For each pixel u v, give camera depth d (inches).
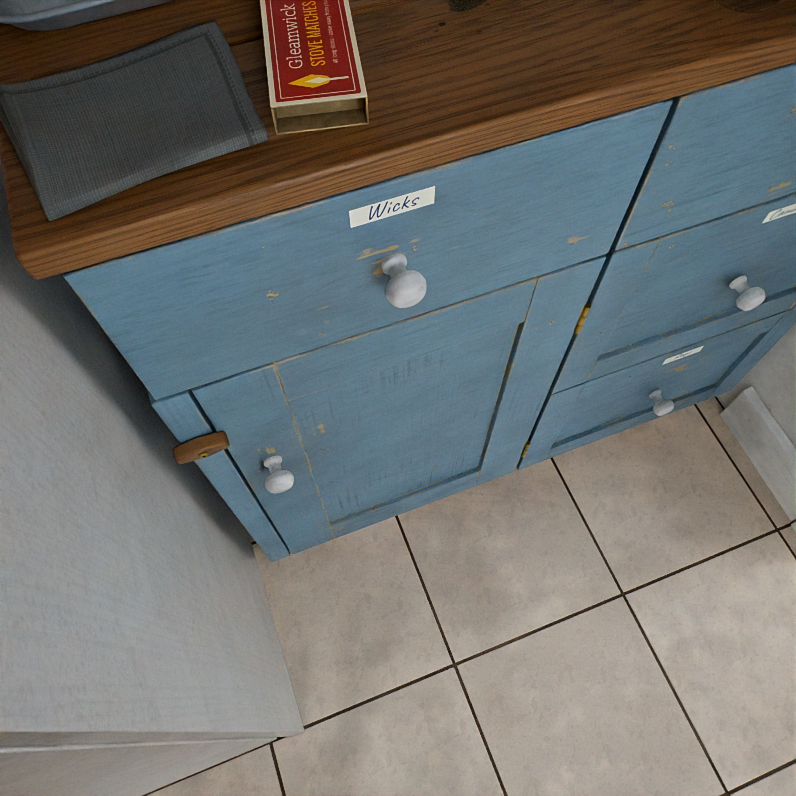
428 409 30.05
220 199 14.73
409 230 18.28
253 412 23.75
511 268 21.87
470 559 43.90
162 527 22.52
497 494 45.94
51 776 15.17
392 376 26.01
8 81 16.47
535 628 41.88
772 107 19.57
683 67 16.58
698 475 46.47
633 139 18.47
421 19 17.47
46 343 17.16
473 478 40.84
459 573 43.49
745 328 35.57
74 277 15.31
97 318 16.74
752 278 30.86
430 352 24.81
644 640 41.49
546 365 29.89
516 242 20.68
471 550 44.17
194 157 14.80
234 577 33.29
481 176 17.47
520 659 41.04
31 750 11.56
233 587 32.05
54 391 16.53
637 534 44.58
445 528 44.87
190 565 24.70
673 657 41.03
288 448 27.39
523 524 44.96
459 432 34.02
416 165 15.98
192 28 16.94
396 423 30.08
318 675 40.71
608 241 22.66
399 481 37.15
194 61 16.39
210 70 16.23
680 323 32.36
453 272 20.82
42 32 17.34
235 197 14.81
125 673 14.87
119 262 15.42
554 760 38.52
